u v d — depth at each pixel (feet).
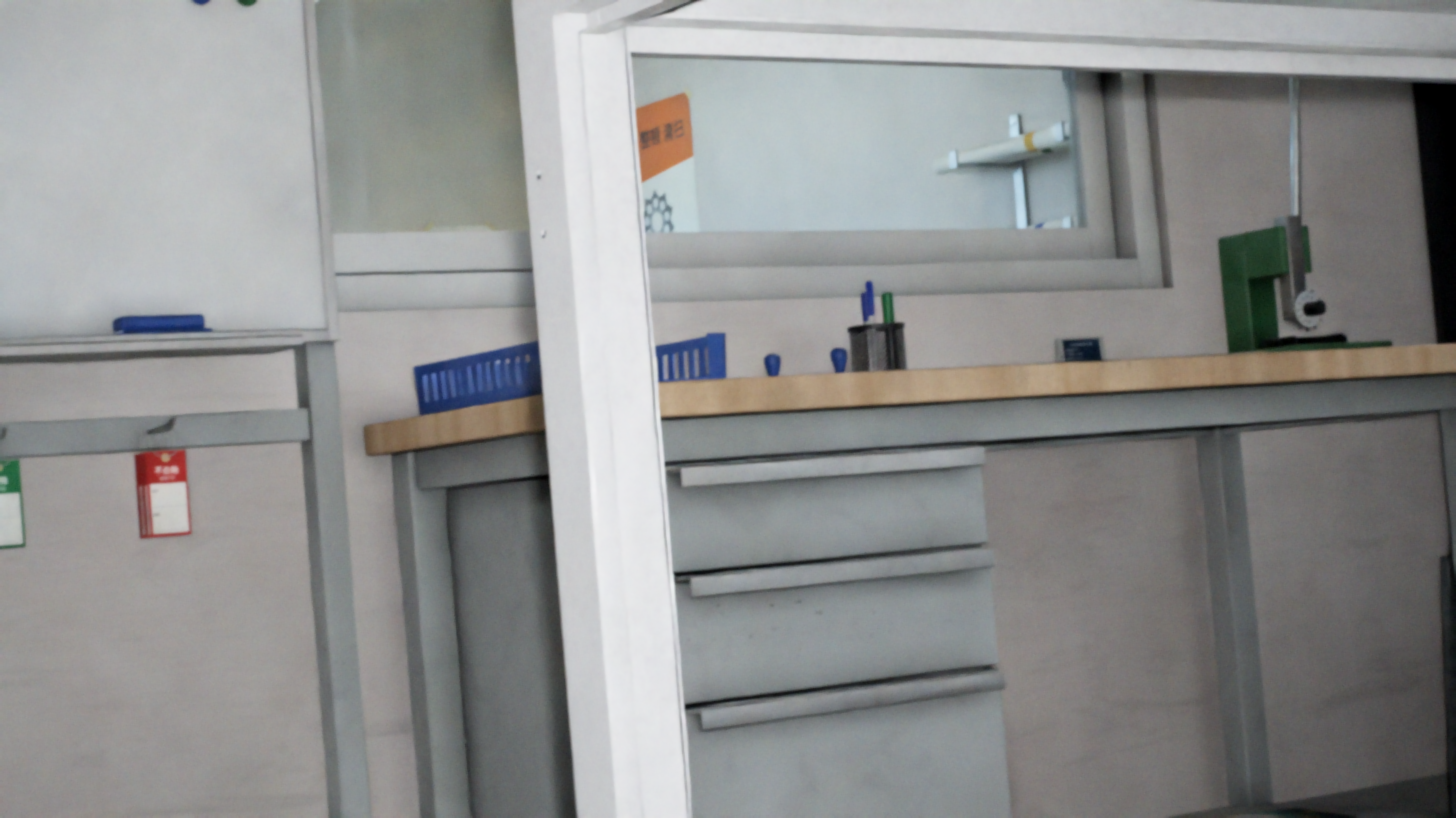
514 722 10.711
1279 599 14.098
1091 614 13.379
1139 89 13.935
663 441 9.815
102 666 10.557
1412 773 14.541
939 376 10.398
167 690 10.697
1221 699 13.590
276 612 10.981
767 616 9.976
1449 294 14.936
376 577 11.241
